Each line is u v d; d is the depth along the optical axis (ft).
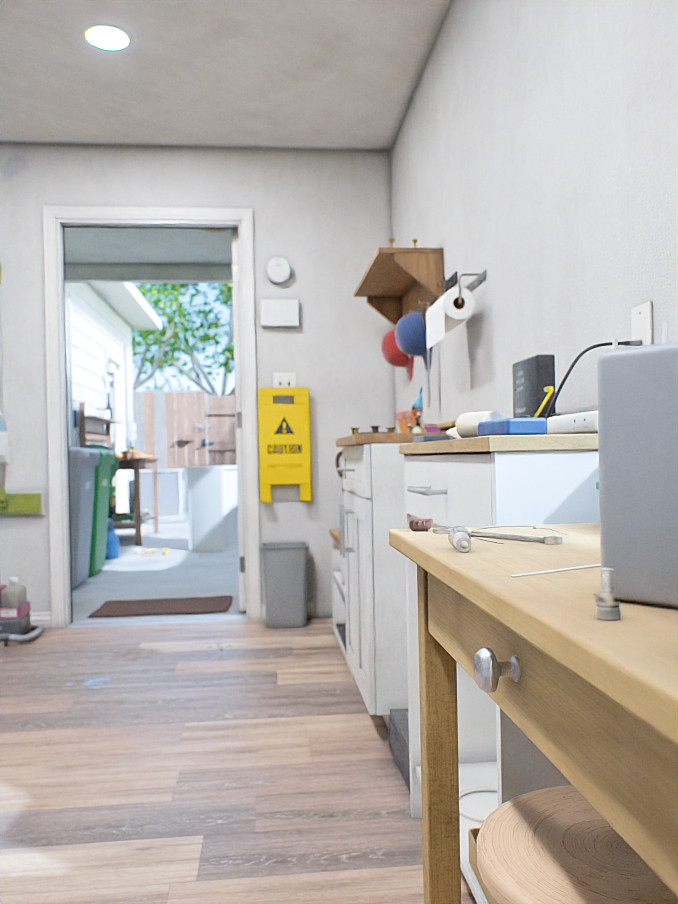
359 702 8.428
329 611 12.984
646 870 2.282
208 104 11.255
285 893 4.765
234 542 23.207
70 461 15.883
